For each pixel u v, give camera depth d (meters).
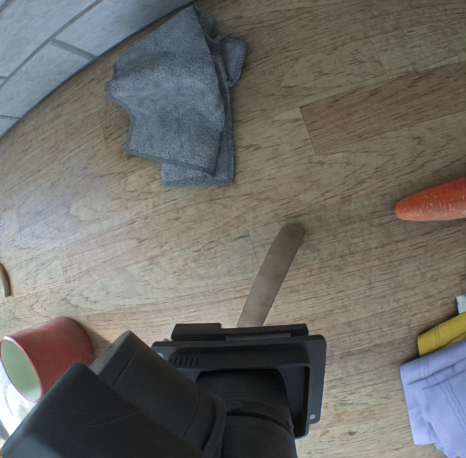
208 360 0.180
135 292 0.331
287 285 0.280
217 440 0.099
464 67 0.209
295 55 0.257
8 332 0.431
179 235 0.308
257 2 0.261
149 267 0.322
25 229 0.384
